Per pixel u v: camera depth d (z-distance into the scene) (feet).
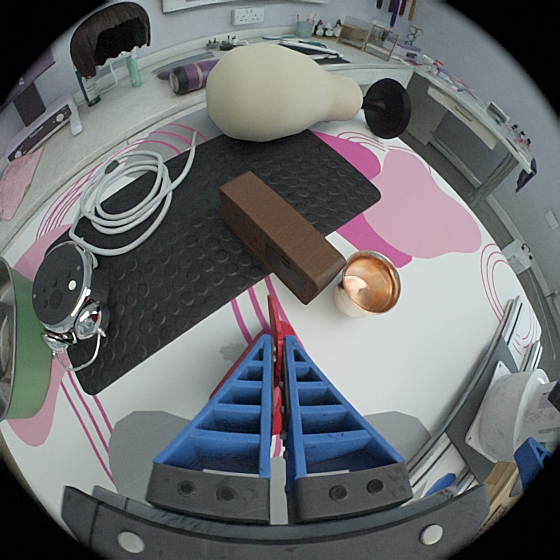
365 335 0.935
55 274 0.694
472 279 1.073
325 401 0.264
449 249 1.119
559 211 2.774
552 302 3.913
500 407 0.599
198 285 0.939
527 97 1.879
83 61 0.739
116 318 0.864
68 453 0.619
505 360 0.804
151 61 1.863
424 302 1.002
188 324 0.886
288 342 0.336
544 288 4.137
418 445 0.777
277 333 0.346
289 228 0.787
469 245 1.150
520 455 0.185
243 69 0.728
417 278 1.040
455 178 5.118
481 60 2.270
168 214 1.038
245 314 0.930
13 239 1.123
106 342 0.826
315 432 0.240
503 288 1.080
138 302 0.895
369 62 2.240
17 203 1.116
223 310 0.928
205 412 0.214
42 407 0.672
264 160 1.185
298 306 0.956
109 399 0.760
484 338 0.962
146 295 0.908
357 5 2.184
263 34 2.348
